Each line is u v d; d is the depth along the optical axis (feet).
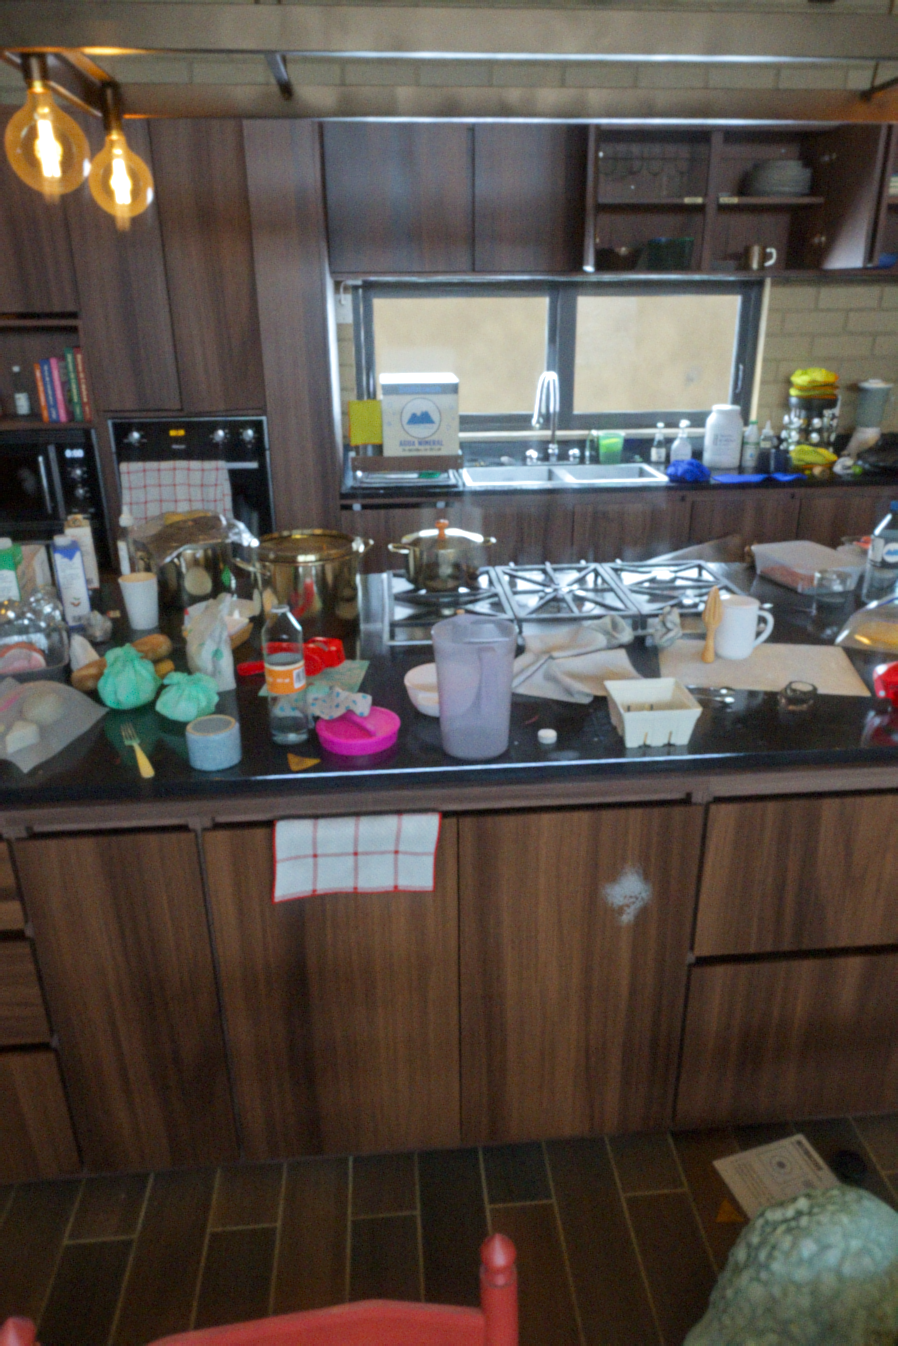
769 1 12.193
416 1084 5.771
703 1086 5.992
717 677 6.168
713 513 12.641
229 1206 5.898
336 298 13.029
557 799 5.272
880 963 5.725
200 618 6.278
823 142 12.123
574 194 11.794
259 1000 5.418
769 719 5.558
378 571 12.541
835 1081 6.078
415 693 5.509
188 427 11.554
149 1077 5.565
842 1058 6.005
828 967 5.701
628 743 5.211
